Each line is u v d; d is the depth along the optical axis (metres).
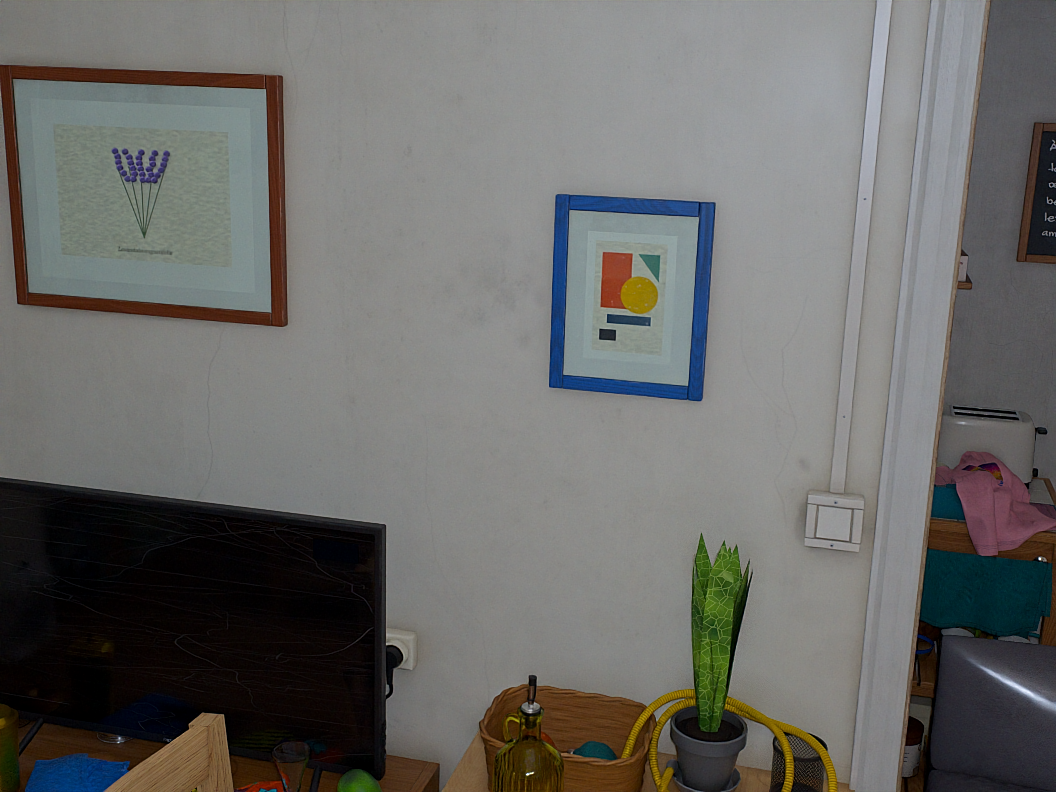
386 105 1.918
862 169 1.750
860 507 1.839
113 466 2.196
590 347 1.909
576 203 1.858
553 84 1.845
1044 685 2.473
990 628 2.847
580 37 1.819
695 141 1.811
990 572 2.829
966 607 2.875
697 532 1.947
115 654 2.065
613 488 1.966
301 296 2.028
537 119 1.863
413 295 1.978
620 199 1.840
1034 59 3.013
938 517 2.887
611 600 2.011
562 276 1.889
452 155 1.909
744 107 1.782
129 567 2.019
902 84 1.722
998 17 3.012
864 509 1.871
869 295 1.798
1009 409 3.168
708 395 1.892
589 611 2.025
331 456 2.081
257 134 1.969
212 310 2.056
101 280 2.101
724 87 1.783
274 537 1.937
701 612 1.863
